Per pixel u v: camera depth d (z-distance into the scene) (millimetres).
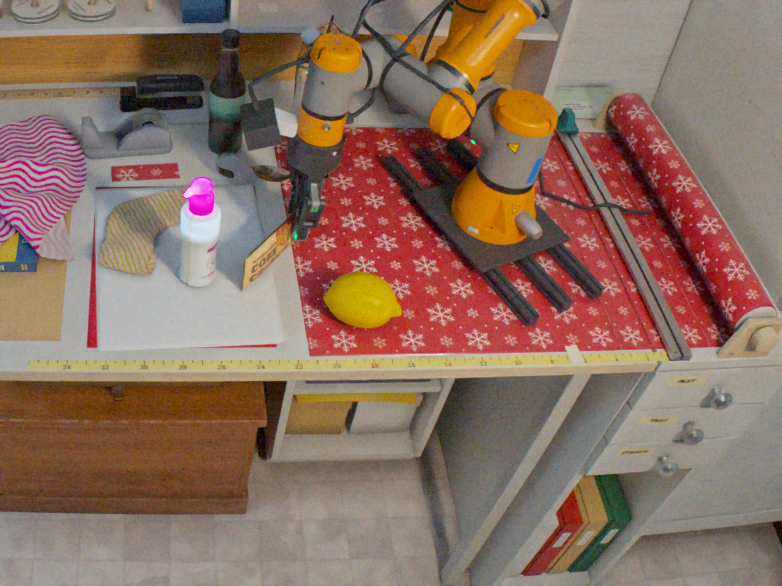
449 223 1240
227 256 1256
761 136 1187
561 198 1264
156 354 1140
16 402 1709
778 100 1136
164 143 1418
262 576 1822
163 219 1309
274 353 1127
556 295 1134
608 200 1276
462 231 1226
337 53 1018
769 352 1052
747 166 1229
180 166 1407
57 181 1391
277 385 1875
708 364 1060
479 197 1189
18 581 1853
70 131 1491
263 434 2081
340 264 1232
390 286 1120
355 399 1843
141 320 1181
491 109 1129
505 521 1593
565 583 1642
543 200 1301
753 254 1219
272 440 1938
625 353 1078
